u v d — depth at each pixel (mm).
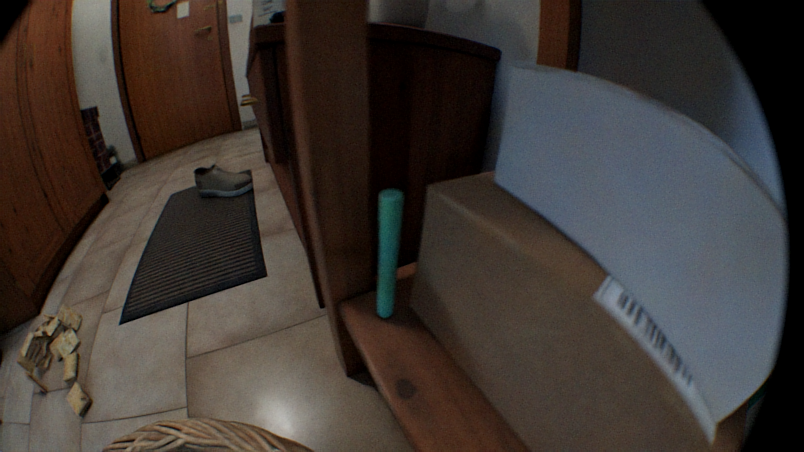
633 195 70
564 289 94
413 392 180
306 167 173
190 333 435
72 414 217
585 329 84
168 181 1155
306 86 125
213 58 1503
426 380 187
